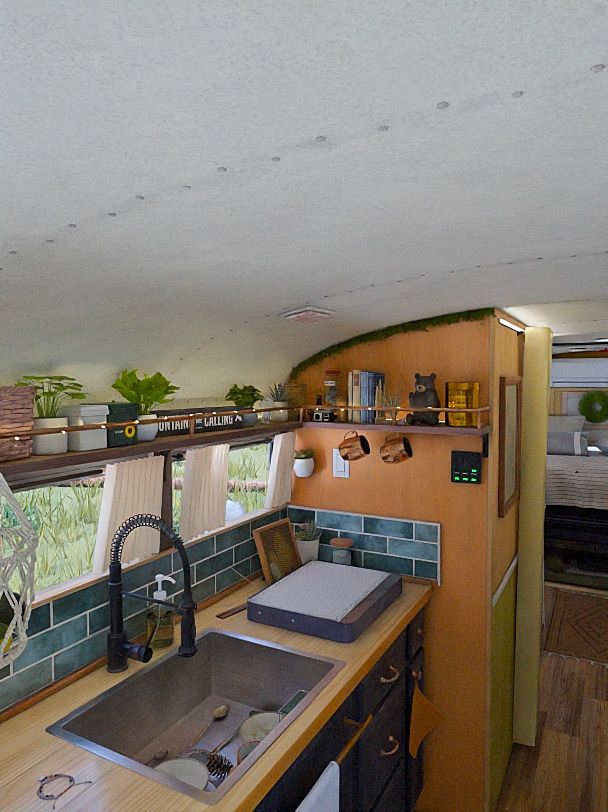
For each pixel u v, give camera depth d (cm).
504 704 235.8
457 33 41.8
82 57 42.9
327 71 46.5
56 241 82.0
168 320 137.7
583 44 43.3
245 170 65.8
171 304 126.5
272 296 137.0
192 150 59.9
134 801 104.5
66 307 112.0
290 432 235.0
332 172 68.3
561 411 574.1
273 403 206.5
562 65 46.2
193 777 132.2
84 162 60.4
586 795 228.5
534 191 77.6
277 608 178.0
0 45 40.9
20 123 51.6
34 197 67.6
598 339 378.7
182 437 163.2
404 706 198.8
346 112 53.6
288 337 191.2
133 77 46.0
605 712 284.8
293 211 81.6
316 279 126.8
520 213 88.0
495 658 214.9
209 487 188.2
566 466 450.1
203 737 154.5
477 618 206.1
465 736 210.2
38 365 131.5
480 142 61.2
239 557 211.8
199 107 51.3
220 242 92.8
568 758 250.7
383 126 56.5
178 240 89.3
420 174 70.2
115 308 119.9
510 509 239.7
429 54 44.5
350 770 152.8
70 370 140.6
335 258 110.7
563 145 62.3
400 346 215.5
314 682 157.5
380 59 45.0
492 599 204.4
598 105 53.0
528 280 148.3
